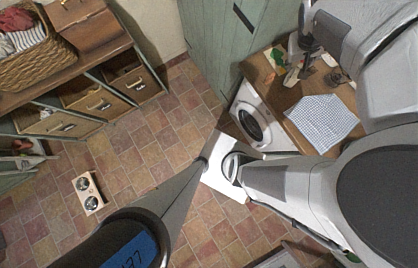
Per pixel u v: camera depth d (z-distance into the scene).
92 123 1.328
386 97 0.083
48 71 0.750
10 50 0.631
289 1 0.492
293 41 0.328
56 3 0.674
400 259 0.057
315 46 0.298
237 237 1.374
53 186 1.460
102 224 0.076
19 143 1.334
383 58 0.090
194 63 1.672
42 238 1.384
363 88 0.099
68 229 1.394
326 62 0.674
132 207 0.081
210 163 0.622
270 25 0.557
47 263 1.349
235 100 1.157
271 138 0.974
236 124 1.552
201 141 1.524
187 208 0.138
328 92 0.653
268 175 0.203
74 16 0.662
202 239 1.373
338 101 0.644
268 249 1.356
